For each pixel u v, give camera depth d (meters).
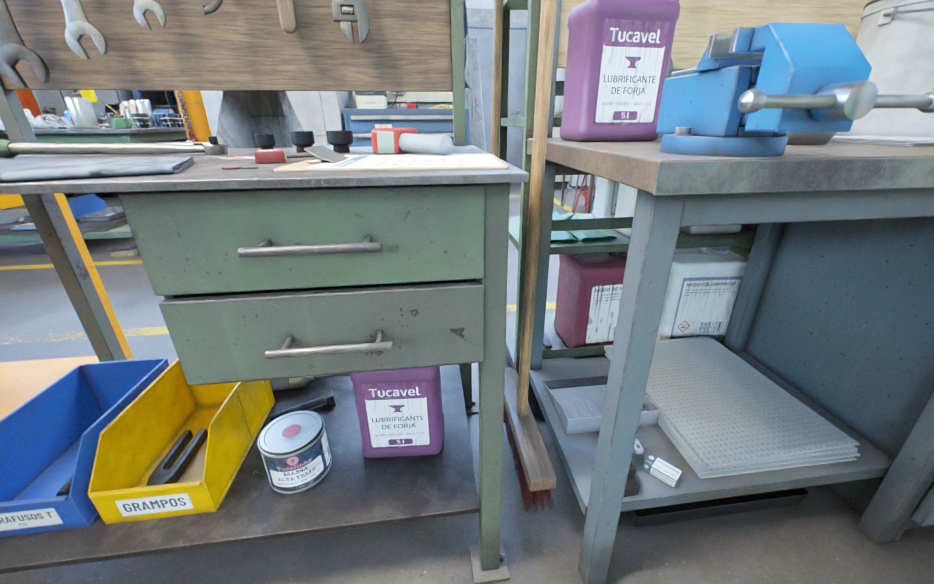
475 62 3.137
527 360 0.899
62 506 0.713
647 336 0.571
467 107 3.215
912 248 0.835
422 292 0.555
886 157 0.474
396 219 0.509
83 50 0.799
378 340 0.543
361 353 0.581
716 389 1.074
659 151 0.555
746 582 0.825
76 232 1.106
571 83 0.805
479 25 5.113
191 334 0.534
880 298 0.900
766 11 0.938
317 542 0.907
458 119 0.981
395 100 2.785
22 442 0.812
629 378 0.598
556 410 1.035
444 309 0.571
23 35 0.812
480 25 5.114
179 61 0.864
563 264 1.432
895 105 0.372
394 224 0.511
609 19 0.708
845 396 0.989
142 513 0.743
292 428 0.825
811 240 1.055
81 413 0.949
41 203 0.905
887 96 0.368
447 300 0.566
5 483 0.776
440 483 0.825
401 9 0.881
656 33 0.734
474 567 0.848
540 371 1.208
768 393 1.057
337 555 0.880
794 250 1.106
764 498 1.006
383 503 0.782
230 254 0.498
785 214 0.526
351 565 0.860
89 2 0.805
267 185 0.457
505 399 1.032
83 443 0.738
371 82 0.930
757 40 0.410
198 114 2.803
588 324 1.352
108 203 4.692
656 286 0.538
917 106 0.376
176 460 0.879
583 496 0.806
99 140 2.511
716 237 1.239
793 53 0.379
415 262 0.536
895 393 0.881
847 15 0.967
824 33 0.396
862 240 0.930
